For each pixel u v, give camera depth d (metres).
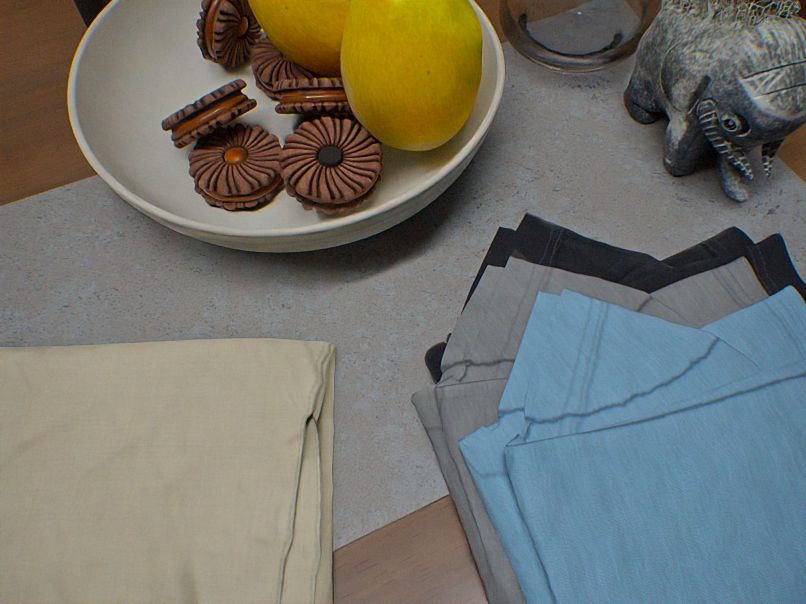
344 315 0.319
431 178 0.292
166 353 0.292
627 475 0.248
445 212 0.351
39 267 0.332
